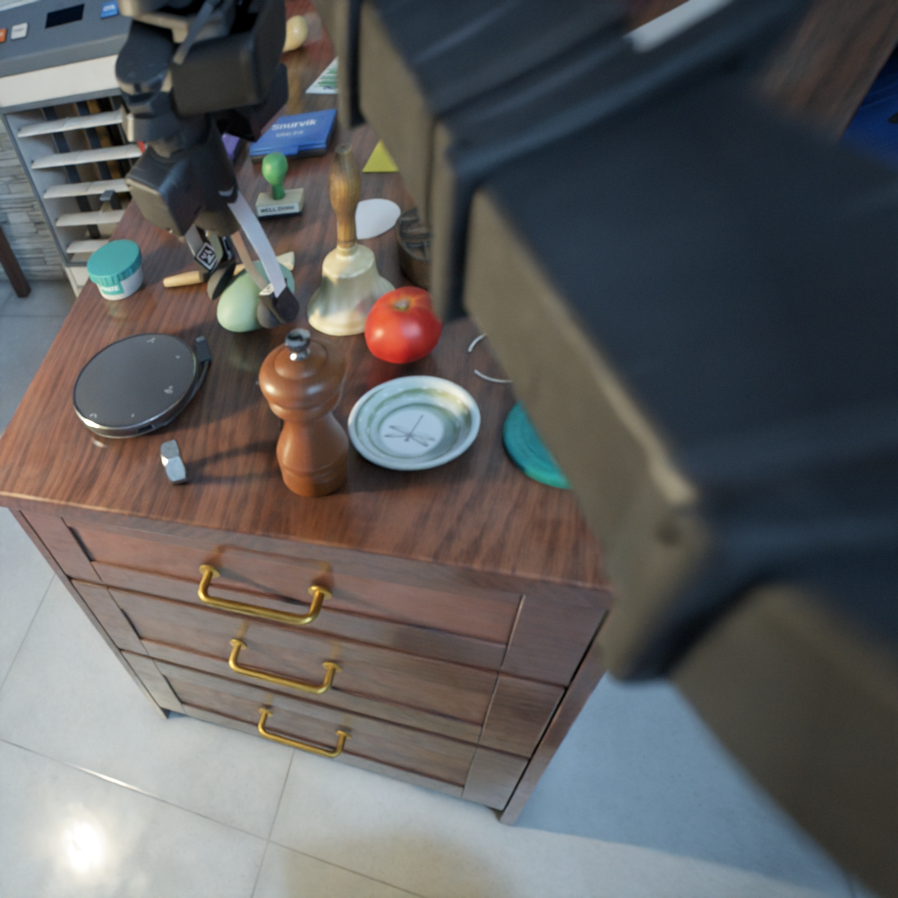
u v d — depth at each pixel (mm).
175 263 821
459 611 620
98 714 1390
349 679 841
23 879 1278
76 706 1416
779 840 977
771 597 118
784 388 133
